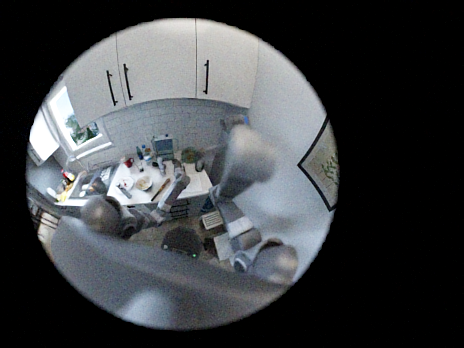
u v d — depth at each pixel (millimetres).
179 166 541
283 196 288
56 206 427
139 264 52
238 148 81
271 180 381
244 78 239
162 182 650
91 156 712
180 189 431
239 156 82
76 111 187
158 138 659
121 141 728
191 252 735
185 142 915
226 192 188
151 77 236
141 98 307
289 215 227
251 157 76
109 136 647
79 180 686
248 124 153
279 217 296
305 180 151
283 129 230
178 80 272
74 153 614
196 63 203
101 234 87
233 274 59
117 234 128
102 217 110
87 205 104
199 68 224
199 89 319
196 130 824
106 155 782
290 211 225
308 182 133
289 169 246
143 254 73
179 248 772
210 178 1430
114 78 176
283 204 282
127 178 666
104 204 129
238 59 147
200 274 52
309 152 111
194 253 724
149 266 52
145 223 273
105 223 110
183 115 684
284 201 277
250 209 584
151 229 1122
